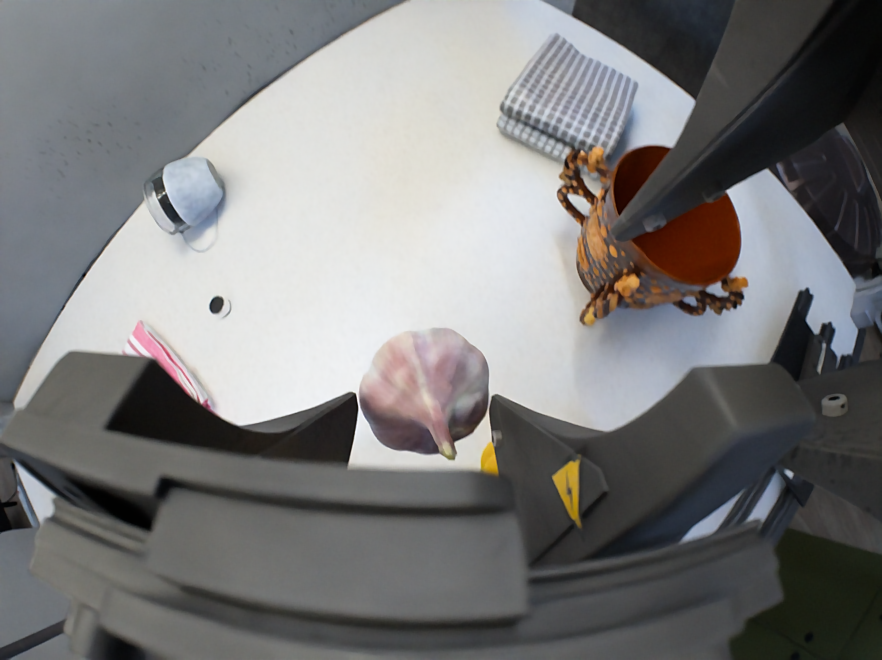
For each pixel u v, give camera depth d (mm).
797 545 719
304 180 423
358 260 398
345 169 423
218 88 406
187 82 356
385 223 406
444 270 392
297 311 389
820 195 481
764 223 396
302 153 432
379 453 357
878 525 873
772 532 297
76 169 303
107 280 410
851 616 356
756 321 369
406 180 416
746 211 400
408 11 492
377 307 387
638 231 92
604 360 368
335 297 390
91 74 240
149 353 368
